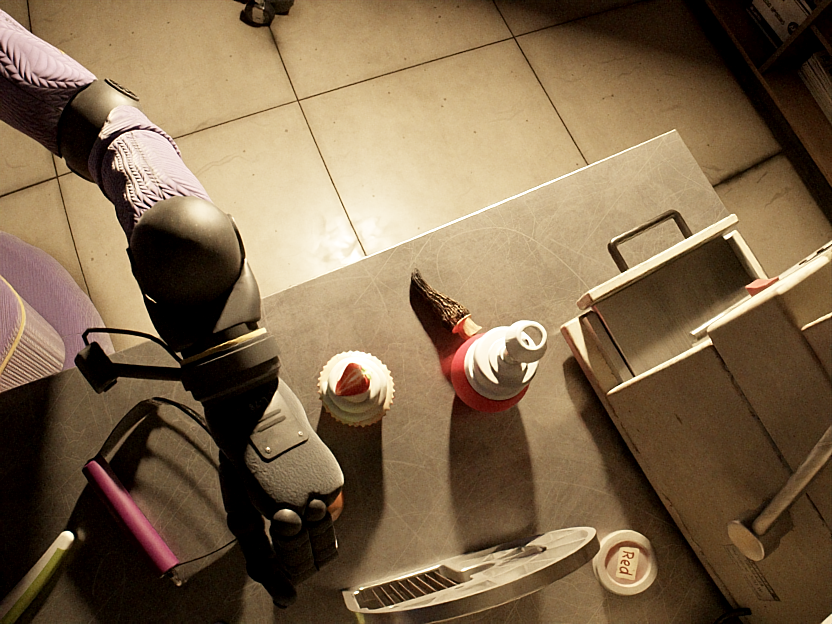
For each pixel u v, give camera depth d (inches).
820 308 18.36
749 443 20.80
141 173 17.27
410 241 28.98
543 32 81.01
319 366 24.91
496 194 68.61
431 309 27.84
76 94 21.62
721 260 32.26
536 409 27.32
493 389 23.72
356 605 17.41
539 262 30.74
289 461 14.19
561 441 26.98
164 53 61.81
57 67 20.83
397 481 23.80
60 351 38.73
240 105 62.65
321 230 60.03
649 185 34.99
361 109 67.55
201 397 14.16
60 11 58.72
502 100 74.35
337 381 22.92
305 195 61.03
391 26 73.67
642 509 26.61
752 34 88.29
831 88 88.80
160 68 60.92
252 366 14.62
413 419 25.28
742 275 32.26
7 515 16.75
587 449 27.19
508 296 29.40
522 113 74.48
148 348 22.40
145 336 14.29
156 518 19.21
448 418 25.82
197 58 63.06
